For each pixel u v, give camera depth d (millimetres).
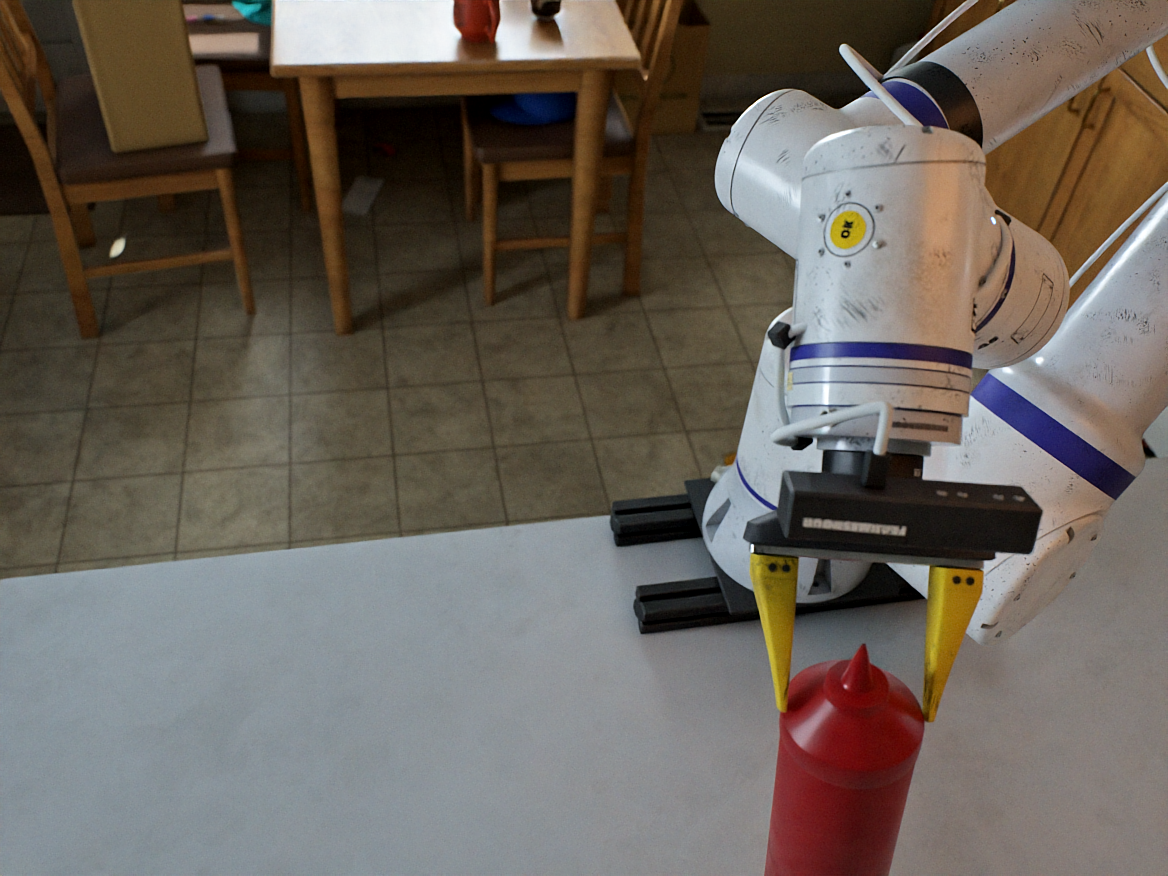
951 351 579
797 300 616
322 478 2419
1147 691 1207
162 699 1124
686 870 1033
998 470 946
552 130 2619
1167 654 1244
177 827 1031
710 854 1045
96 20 2226
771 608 609
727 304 2951
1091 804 1107
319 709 1127
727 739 1132
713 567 1238
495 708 1141
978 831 1079
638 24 2613
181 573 1236
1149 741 1162
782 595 608
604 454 2526
